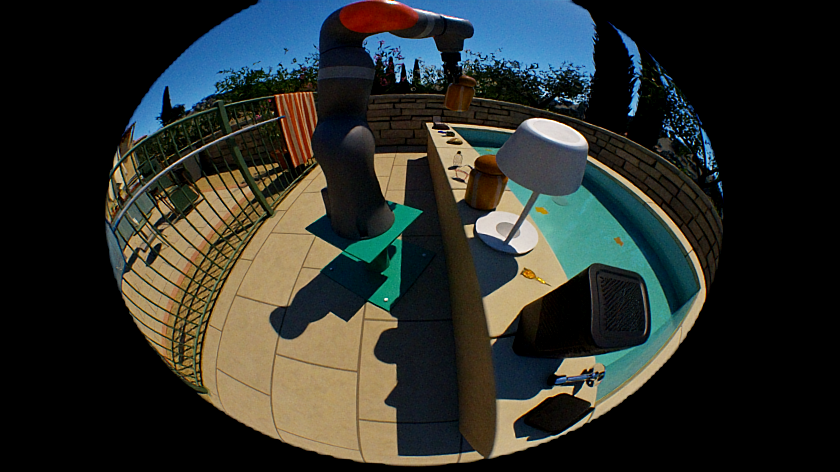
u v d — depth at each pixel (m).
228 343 0.454
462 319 0.569
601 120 2.845
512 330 0.279
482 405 0.219
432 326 0.703
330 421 0.242
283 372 0.427
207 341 0.399
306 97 1.478
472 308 0.483
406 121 2.371
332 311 0.742
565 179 0.257
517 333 0.265
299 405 0.286
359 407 0.345
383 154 2.367
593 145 1.671
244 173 0.969
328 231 0.651
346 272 0.923
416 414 0.330
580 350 0.110
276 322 0.643
